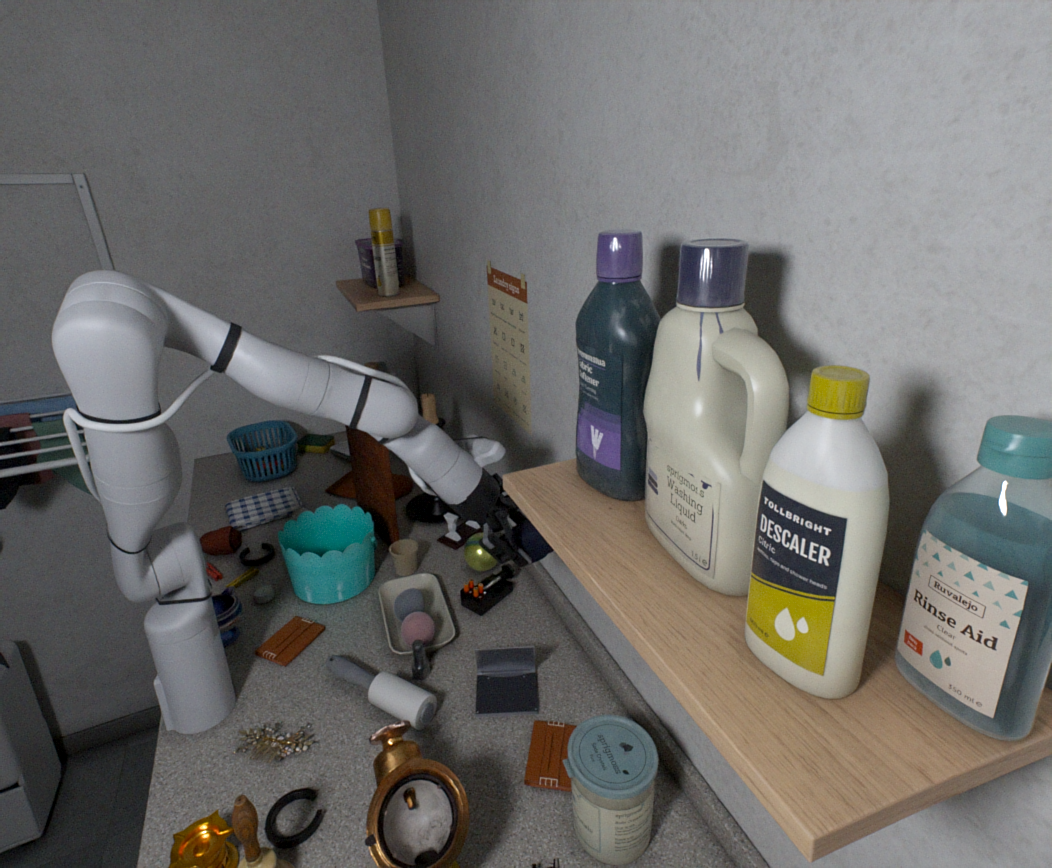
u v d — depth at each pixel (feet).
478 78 3.916
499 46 3.557
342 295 6.494
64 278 5.620
